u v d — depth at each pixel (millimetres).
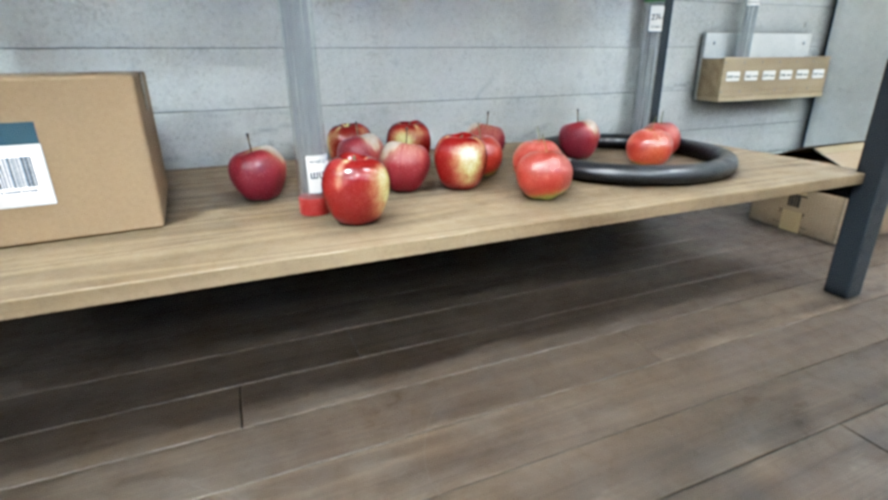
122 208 564
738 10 1323
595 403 621
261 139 972
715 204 707
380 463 532
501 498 489
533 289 925
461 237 563
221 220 613
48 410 617
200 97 909
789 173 827
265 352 735
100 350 743
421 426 585
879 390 640
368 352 733
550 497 489
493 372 684
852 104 1429
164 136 908
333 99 1000
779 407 611
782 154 1226
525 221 599
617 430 576
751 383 656
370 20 979
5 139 500
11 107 495
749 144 1501
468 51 1075
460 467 526
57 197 534
